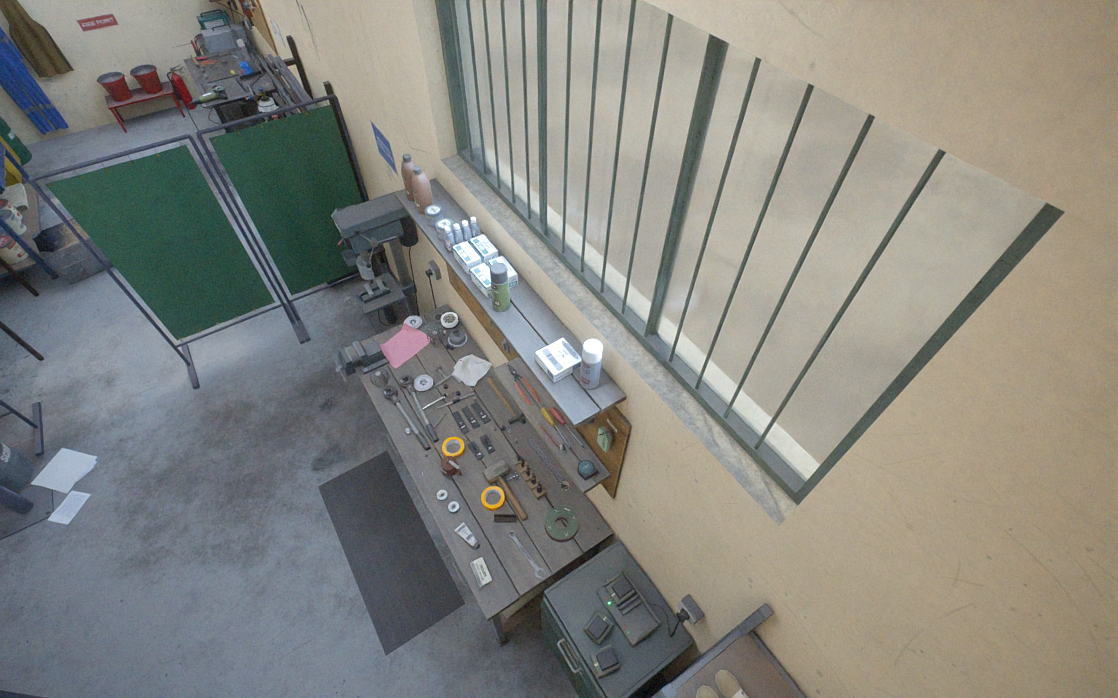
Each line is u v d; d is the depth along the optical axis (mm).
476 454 2863
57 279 4957
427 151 2571
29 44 5773
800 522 1317
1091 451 710
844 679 1450
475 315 3044
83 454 3846
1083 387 687
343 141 4084
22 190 5418
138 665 3030
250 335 4537
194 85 6887
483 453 2881
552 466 2831
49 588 3285
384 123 3017
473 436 2945
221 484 3705
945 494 930
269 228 3926
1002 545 879
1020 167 645
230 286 4058
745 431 1540
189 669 3017
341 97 3675
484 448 2900
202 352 4424
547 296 2073
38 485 3688
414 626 3149
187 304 3965
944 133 698
